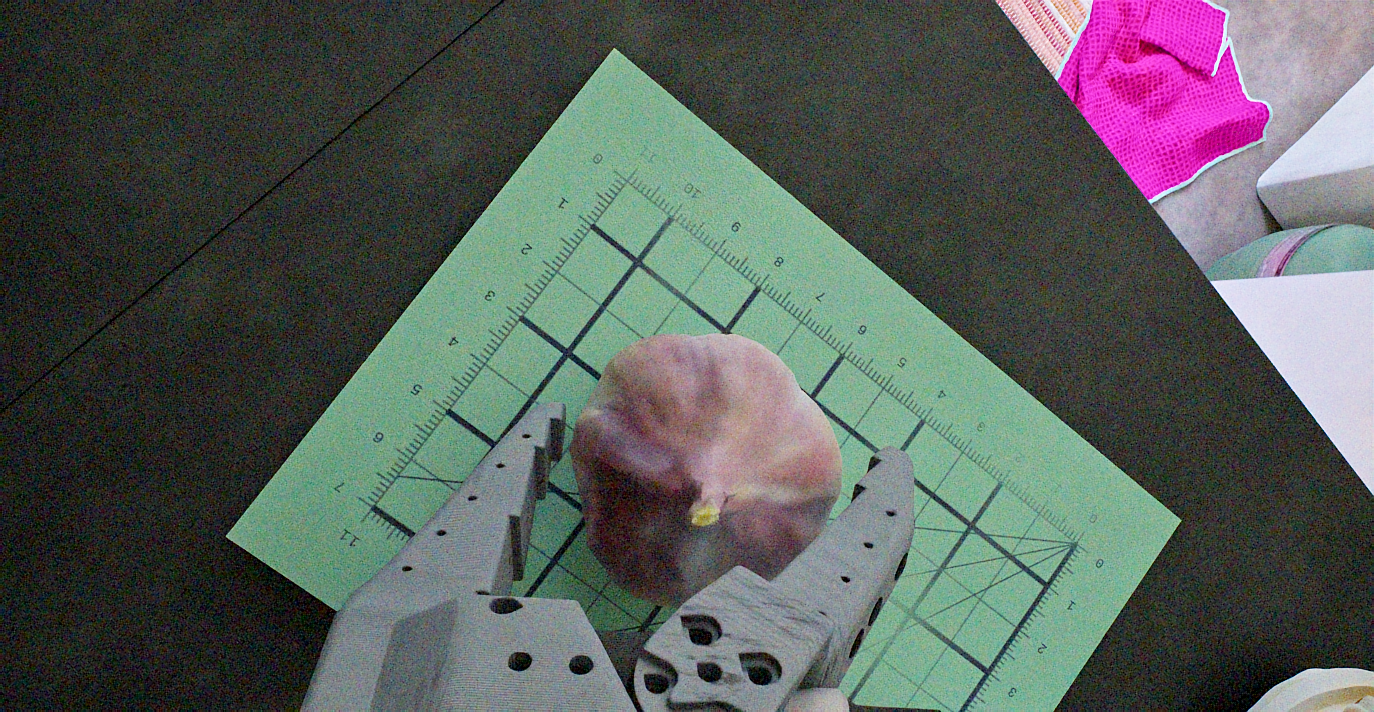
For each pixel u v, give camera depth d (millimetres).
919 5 245
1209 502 264
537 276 224
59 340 208
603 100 226
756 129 237
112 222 209
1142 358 259
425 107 222
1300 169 1250
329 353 218
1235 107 1289
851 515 185
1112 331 257
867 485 192
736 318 234
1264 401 266
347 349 219
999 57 249
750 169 234
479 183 224
